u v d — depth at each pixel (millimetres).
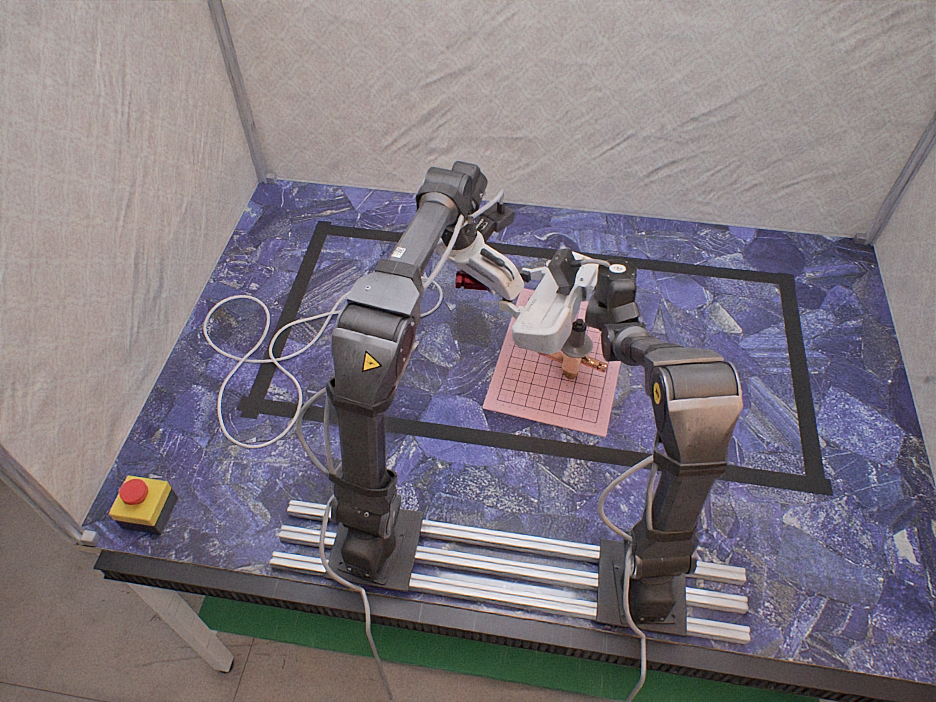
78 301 1094
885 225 1499
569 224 1595
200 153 1404
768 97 1345
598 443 1255
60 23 983
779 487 1201
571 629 1067
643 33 1290
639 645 1052
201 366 1365
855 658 1035
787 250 1540
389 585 1080
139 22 1158
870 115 1340
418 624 1086
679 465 792
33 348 1009
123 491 1120
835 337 1394
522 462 1234
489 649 1577
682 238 1565
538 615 1077
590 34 1307
